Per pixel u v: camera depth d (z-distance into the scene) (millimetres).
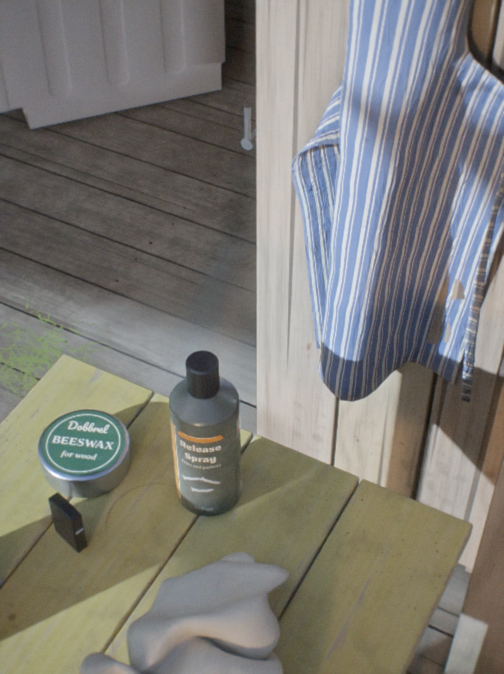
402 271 1380
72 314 2284
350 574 1040
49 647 986
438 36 1120
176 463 1050
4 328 2257
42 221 2498
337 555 1055
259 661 912
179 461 1039
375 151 1206
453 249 1369
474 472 1638
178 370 2173
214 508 1075
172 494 1106
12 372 2169
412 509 1092
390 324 1429
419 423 1626
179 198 2554
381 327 1411
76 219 2503
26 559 1051
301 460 1136
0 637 993
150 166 2641
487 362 1474
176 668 912
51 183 2597
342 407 1691
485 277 1306
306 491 1108
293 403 1745
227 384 1011
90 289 2337
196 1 2666
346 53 1165
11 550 1058
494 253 1327
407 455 1690
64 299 2316
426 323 1480
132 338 2235
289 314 1609
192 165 2644
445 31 1119
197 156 2670
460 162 1269
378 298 1357
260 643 920
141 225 2487
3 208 2531
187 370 967
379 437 1695
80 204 2541
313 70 1299
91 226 2485
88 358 2197
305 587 1030
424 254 1380
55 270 2380
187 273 2373
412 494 1752
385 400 1630
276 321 1634
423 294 1436
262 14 1281
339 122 1230
